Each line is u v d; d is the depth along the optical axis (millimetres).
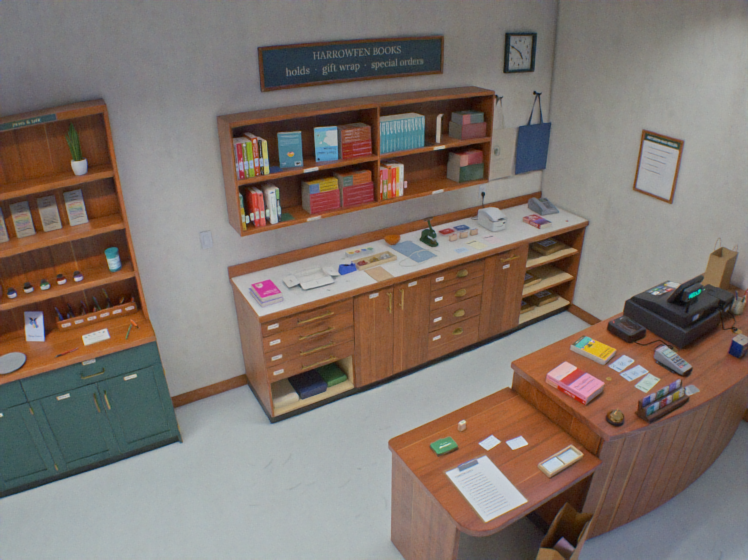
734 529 2744
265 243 3682
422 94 3668
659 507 2949
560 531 2638
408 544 2651
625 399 2472
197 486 3186
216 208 3408
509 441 2484
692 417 2498
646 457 2490
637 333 2870
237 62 3108
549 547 2705
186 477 3246
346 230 3971
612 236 4273
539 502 2170
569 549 2496
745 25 2901
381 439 3552
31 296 2812
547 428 2550
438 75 3836
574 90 4228
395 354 3919
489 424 2590
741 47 2968
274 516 3004
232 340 3849
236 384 4006
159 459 3372
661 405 2371
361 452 3451
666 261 3878
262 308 3289
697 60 3257
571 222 4412
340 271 3650
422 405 3841
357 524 2958
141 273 3318
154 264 3340
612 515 2649
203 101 3101
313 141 3551
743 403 2948
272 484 3215
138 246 3243
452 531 2197
